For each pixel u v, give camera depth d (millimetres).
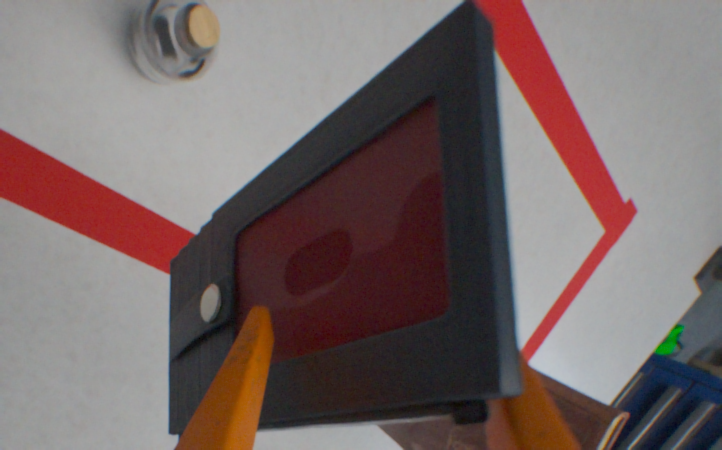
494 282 73
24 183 293
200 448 80
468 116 79
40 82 272
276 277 122
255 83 323
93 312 353
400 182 91
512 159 463
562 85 444
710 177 638
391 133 93
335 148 104
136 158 314
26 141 283
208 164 336
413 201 88
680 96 528
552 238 552
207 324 142
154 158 319
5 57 260
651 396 1230
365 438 583
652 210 616
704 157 608
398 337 87
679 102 532
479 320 75
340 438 561
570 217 548
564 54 428
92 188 311
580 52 435
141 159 315
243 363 94
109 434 414
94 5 266
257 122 337
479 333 75
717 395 1128
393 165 92
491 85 80
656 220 632
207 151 332
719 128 591
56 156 293
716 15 489
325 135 107
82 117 289
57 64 271
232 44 305
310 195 112
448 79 81
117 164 310
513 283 78
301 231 114
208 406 86
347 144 101
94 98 287
